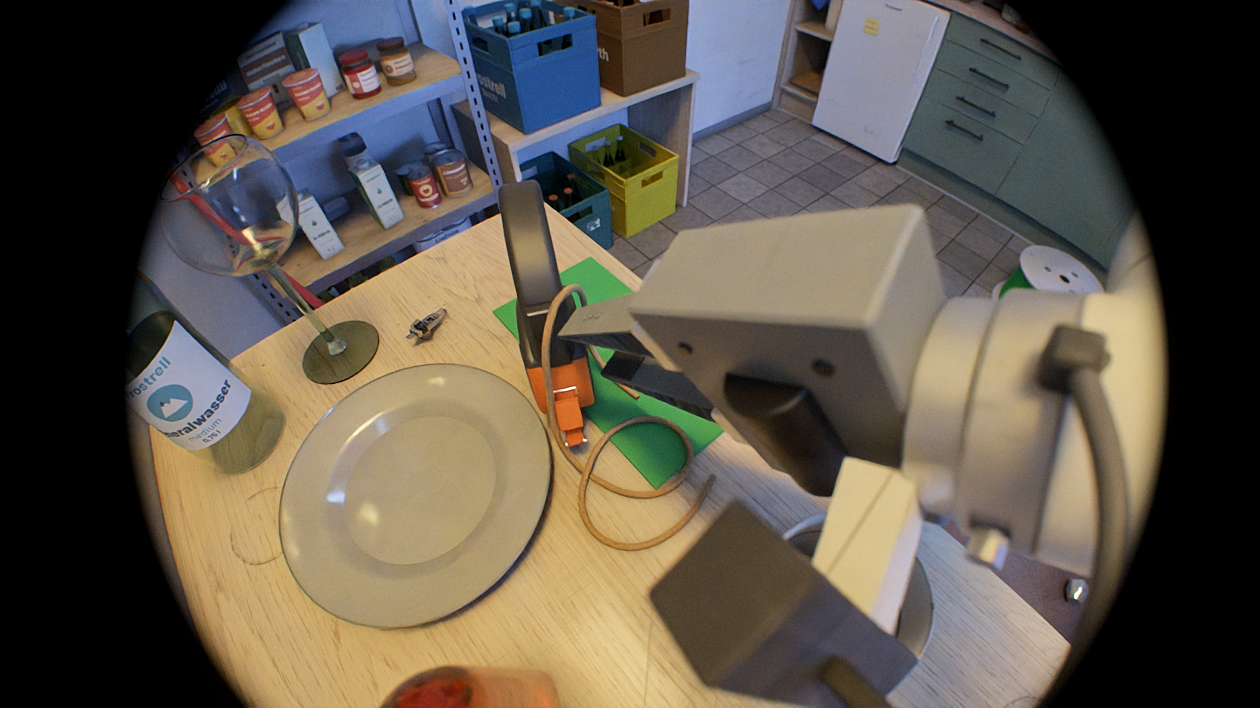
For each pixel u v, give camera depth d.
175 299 0.598
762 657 0.080
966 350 0.112
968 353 0.111
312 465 0.332
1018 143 1.813
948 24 1.744
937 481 0.117
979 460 0.103
